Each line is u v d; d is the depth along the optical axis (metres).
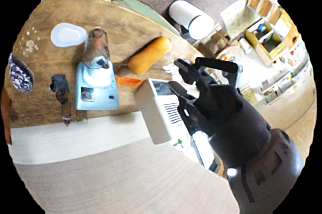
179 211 0.240
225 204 0.239
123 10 0.122
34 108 0.173
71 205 0.129
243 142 0.065
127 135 0.627
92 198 0.212
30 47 0.051
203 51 1.669
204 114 0.122
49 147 0.272
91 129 0.493
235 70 0.076
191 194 0.325
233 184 0.065
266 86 1.388
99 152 0.460
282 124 1.063
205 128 0.131
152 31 0.197
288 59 0.725
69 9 0.063
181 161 0.538
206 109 0.124
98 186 0.277
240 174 0.059
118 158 0.467
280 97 1.053
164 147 0.642
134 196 0.287
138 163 0.472
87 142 0.443
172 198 0.303
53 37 0.084
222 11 0.793
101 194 0.247
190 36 0.730
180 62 0.149
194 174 0.447
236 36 1.383
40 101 0.178
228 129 0.078
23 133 0.156
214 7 0.735
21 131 0.145
